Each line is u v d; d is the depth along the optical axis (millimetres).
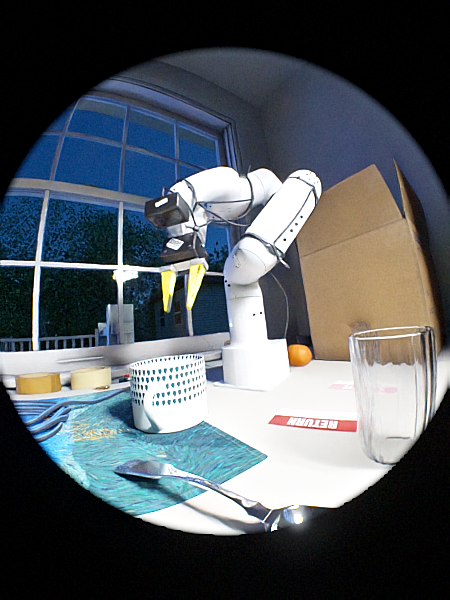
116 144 885
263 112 1417
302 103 1132
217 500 126
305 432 207
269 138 1375
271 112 1350
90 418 284
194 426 249
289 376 434
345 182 502
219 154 1234
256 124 1384
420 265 407
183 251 374
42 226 645
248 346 407
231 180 427
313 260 607
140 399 243
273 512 95
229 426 244
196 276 365
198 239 401
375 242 467
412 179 712
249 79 1217
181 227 386
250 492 132
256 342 415
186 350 855
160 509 116
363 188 471
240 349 395
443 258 641
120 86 870
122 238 801
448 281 628
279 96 1281
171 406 239
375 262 468
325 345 573
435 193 642
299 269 1189
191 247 373
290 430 216
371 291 476
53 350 603
